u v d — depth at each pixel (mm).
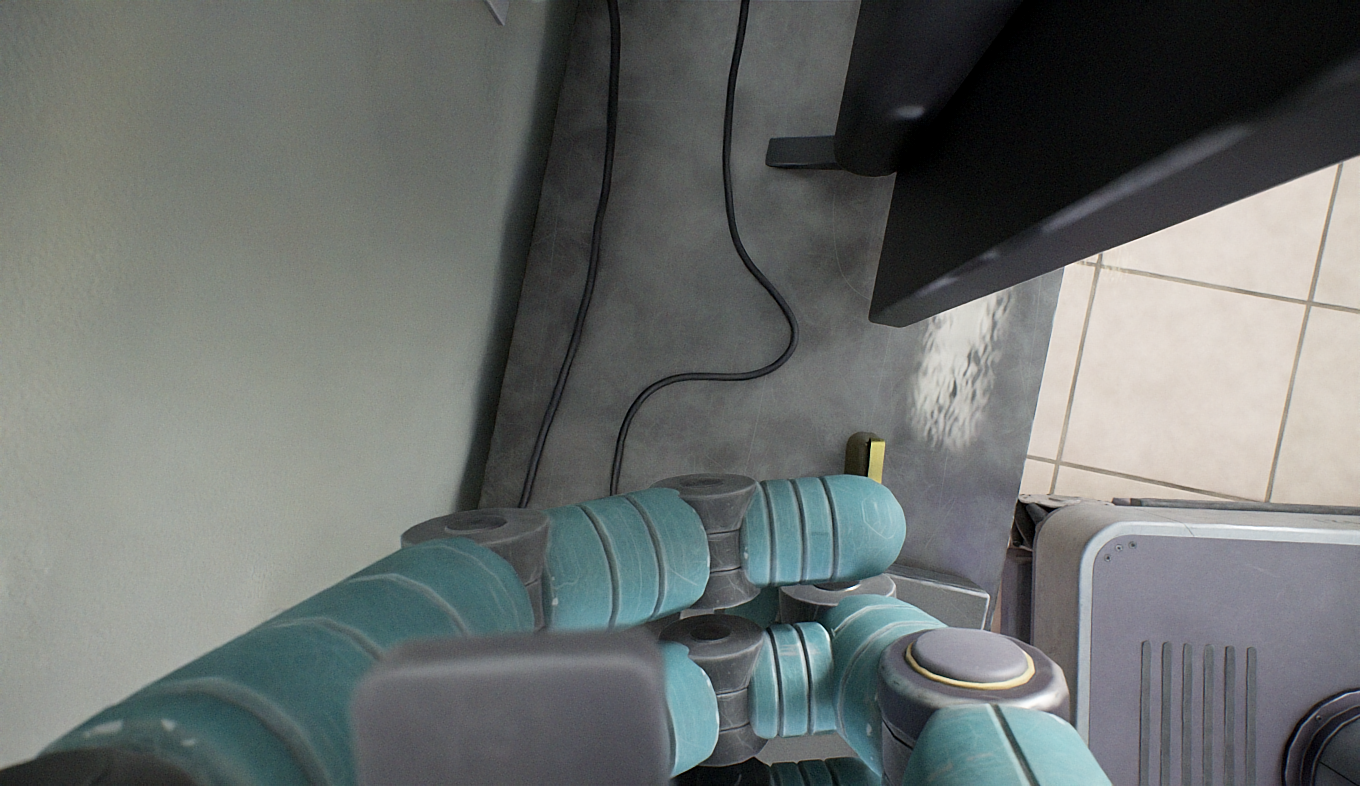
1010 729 113
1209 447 1055
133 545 261
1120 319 1065
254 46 271
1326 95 112
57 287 214
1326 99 113
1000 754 107
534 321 561
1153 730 790
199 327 271
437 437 519
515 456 562
